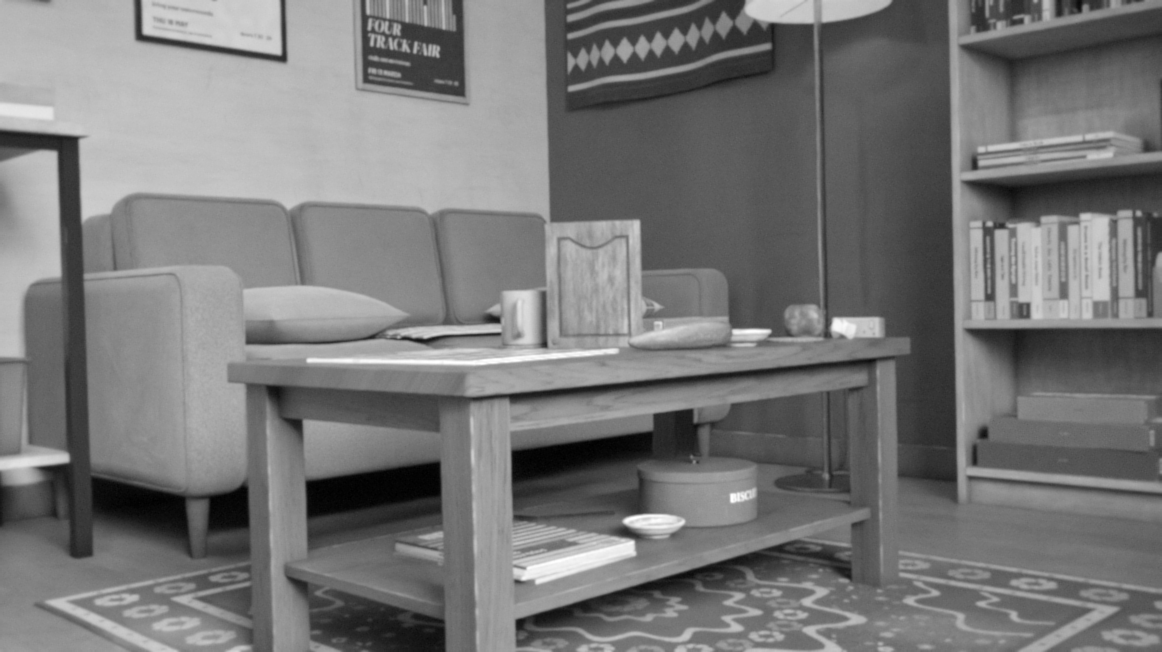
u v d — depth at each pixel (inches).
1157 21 100.02
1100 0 100.68
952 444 122.30
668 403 62.96
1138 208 107.39
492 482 52.88
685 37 144.80
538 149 162.87
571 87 158.92
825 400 120.82
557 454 151.95
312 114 136.72
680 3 145.17
